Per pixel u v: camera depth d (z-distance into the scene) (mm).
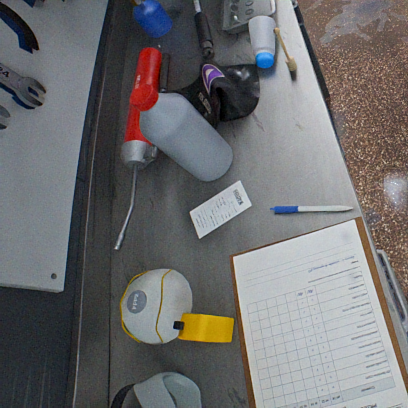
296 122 666
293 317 495
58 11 663
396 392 428
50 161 535
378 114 1740
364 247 531
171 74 795
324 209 566
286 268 532
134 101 461
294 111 680
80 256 530
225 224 586
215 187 625
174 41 856
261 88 723
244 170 633
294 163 624
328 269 522
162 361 488
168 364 485
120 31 873
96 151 646
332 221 562
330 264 526
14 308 411
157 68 769
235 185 619
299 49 761
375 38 1997
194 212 605
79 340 463
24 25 548
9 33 530
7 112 462
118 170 681
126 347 505
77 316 480
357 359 455
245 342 486
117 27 863
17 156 477
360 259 523
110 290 556
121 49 853
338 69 1923
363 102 1789
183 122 504
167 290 503
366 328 474
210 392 459
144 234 600
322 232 552
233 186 619
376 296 494
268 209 588
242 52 788
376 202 1524
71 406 419
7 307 404
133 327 474
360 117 1748
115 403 444
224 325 472
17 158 476
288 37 787
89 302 504
